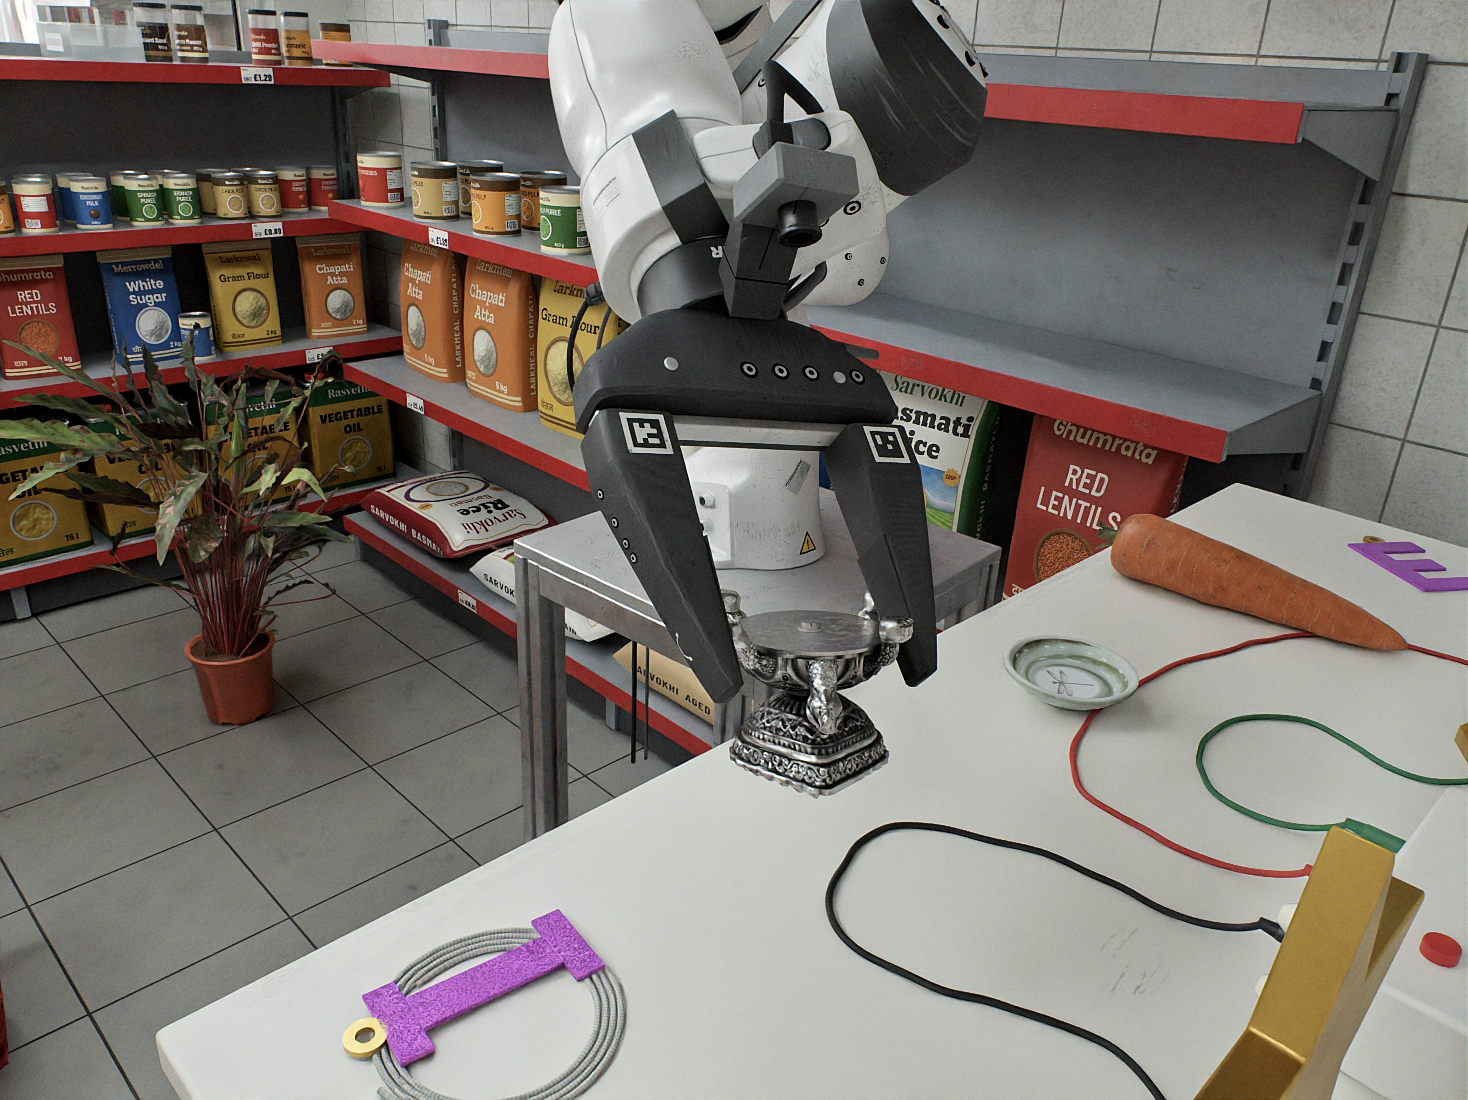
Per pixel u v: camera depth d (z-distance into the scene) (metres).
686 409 0.441
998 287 1.809
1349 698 0.843
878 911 0.607
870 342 1.621
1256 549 1.102
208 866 1.928
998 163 1.753
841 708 0.393
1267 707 0.825
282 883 1.898
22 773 2.139
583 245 2.159
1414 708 0.834
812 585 1.160
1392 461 1.484
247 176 2.780
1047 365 1.538
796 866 0.638
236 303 2.871
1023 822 0.685
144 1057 1.566
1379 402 1.477
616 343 0.431
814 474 1.192
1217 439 1.295
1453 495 1.443
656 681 2.199
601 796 2.161
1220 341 1.579
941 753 0.749
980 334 1.696
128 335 2.712
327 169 2.964
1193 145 1.536
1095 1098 0.503
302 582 2.346
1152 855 0.662
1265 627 0.946
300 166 3.070
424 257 2.693
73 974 1.696
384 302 3.322
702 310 0.461
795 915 0.601
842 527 1.307
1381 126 1.318
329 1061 0.502
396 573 2.930
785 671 0.407
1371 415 1.488
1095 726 0.790
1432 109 1.353
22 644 2.577
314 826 2.038
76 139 2.681
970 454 1.702
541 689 1.278
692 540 0.404
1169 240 1.593
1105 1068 0.519
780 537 1.184
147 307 2.725
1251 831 0.688
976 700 0.814
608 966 0.561
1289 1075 0.314
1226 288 1.554
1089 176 1.653
